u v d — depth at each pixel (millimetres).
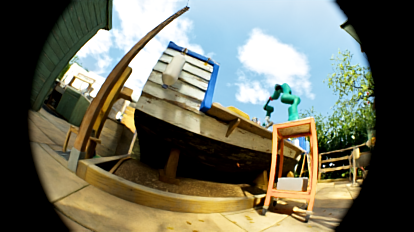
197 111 978
